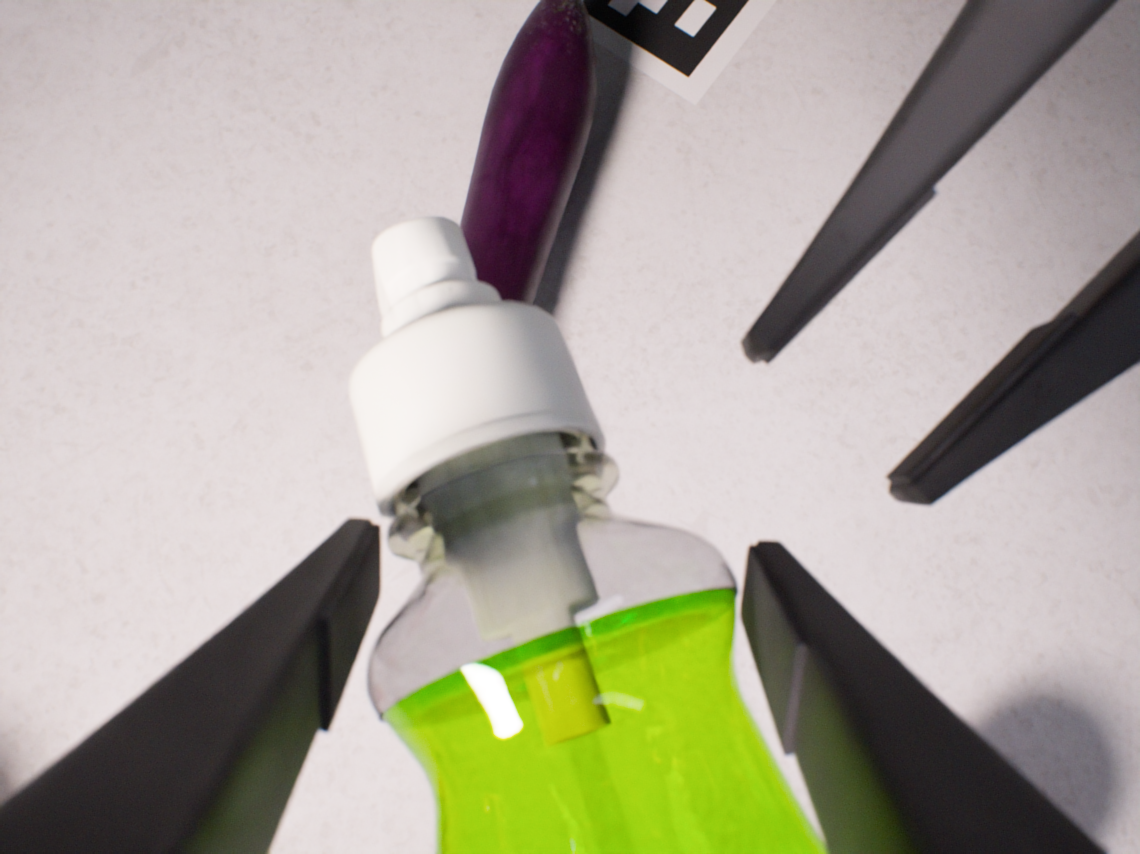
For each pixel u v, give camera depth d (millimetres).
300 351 412
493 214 395
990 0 119
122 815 67
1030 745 392
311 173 437
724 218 451
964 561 413
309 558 113
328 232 430
